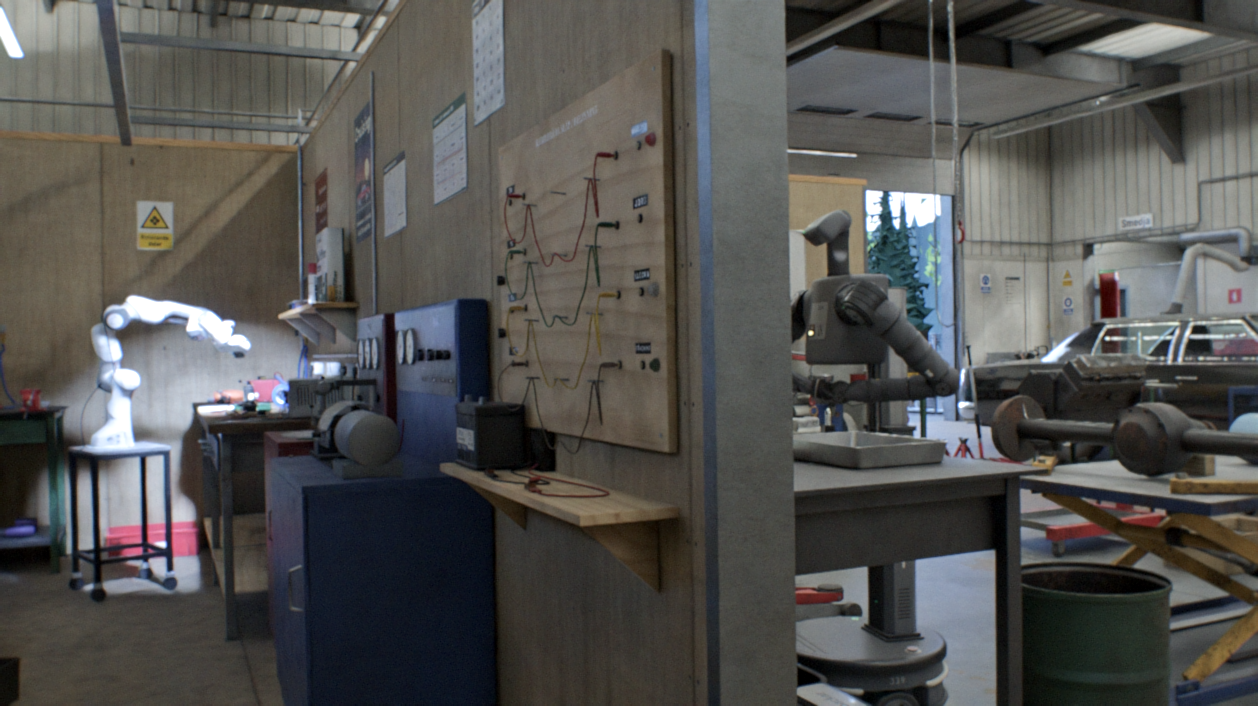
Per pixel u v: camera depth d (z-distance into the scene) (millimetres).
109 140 6321
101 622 4590
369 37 12226
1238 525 5593
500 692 2985
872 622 3287
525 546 2749
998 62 13046
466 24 3177
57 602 4977
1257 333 8452
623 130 2067
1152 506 3346
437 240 3547
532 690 2722
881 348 3120
